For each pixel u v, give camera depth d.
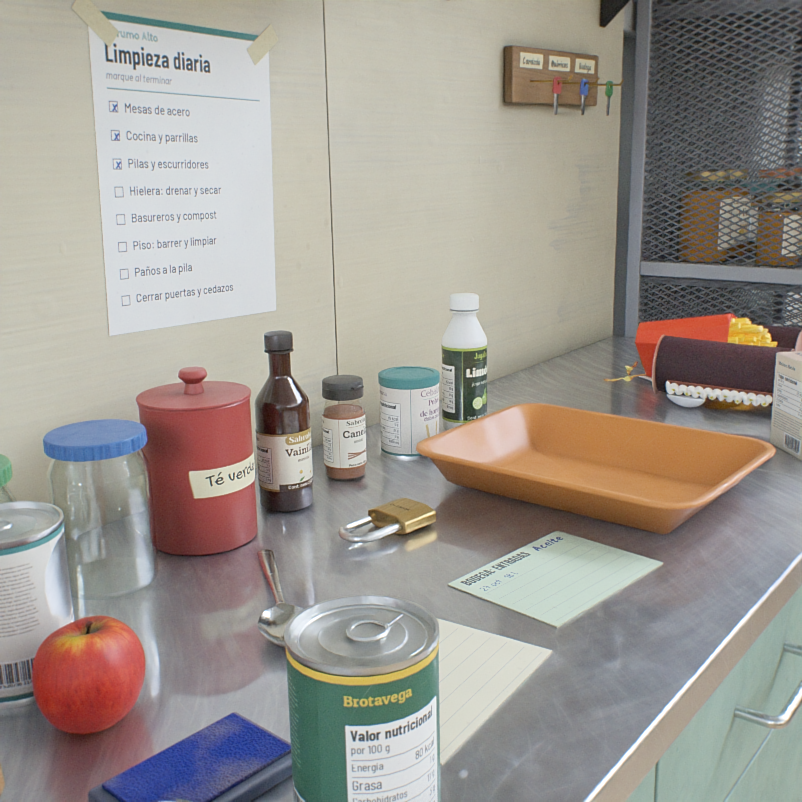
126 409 0.925
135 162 0.896
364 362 1.202
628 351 1.624
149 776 0.529
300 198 1.075
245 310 1.030
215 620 0.729
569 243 1.584
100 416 0.903
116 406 0.916
